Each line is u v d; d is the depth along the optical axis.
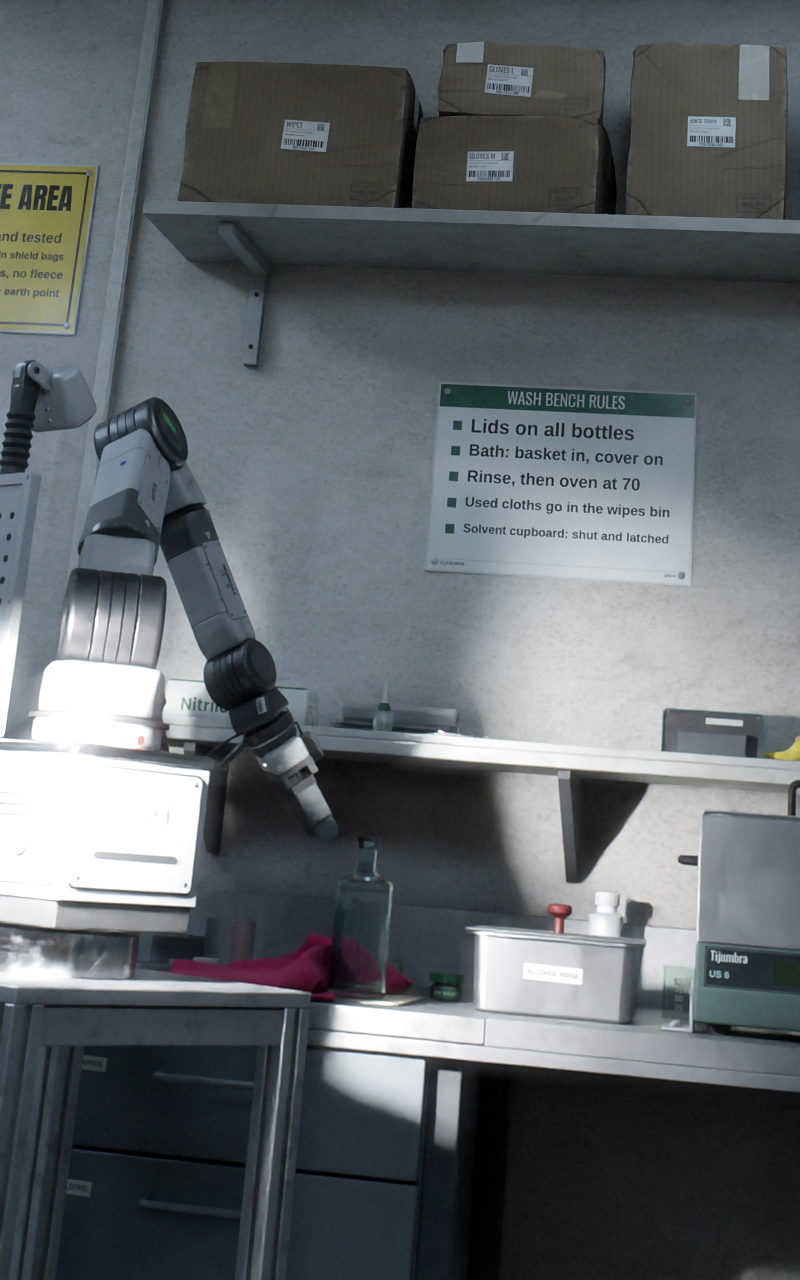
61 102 3.825
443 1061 2.606
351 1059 2.597
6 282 3.705
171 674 3.411
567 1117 3.086
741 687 3.274
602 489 3.417
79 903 2.281
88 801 2.306
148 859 2.351
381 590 3.412
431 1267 2.524
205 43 3.827
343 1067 2.595
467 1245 2.940
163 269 3.675
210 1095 2.606
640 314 3.520
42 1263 2.500
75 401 2.609
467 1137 2.925
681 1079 2.527
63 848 2.276
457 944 3.163
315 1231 2.532
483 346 3.539
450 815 3.267
